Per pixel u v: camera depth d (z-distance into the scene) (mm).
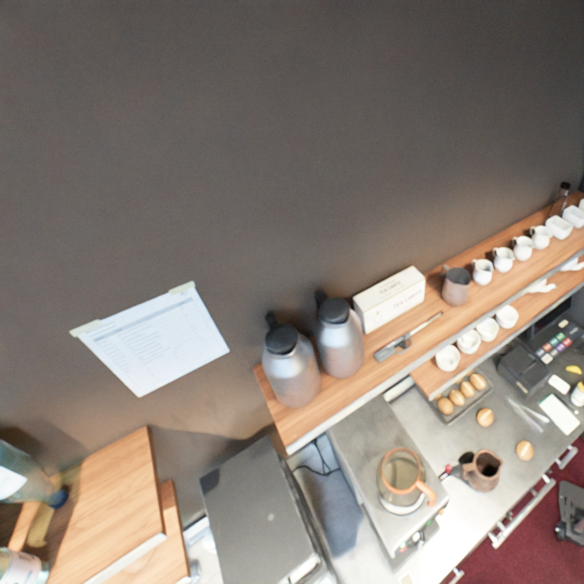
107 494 827
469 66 942
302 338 911
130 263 700
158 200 669
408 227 1152
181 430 1035
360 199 966
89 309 701
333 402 985
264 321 998
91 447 880
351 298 1175
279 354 842
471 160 1159
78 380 766
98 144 572
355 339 953
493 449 1617
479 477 1401
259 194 784
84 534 772
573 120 1403
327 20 676
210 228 759
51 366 717
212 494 995
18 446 766
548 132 1342
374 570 1313
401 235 1153
